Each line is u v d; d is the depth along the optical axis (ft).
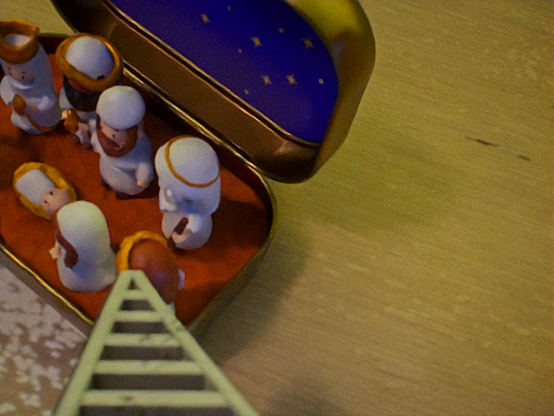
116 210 0.775
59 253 0.694
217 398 0.365
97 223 0.658
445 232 0.871
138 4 0.813
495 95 0.973
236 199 0.798
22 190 0.747
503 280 0.852
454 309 0.828
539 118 0.965
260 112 0.804
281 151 0.791
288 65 0.724
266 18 0.699
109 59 0.706
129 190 0.766
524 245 0.876
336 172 0.890
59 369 0.746
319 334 0.796
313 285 0.820
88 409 0.361
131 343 0.416
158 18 0.807
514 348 0.816
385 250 0.851
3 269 0.782
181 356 0.418
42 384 0.737
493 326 0.825
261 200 0.803
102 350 0.410
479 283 0.847
